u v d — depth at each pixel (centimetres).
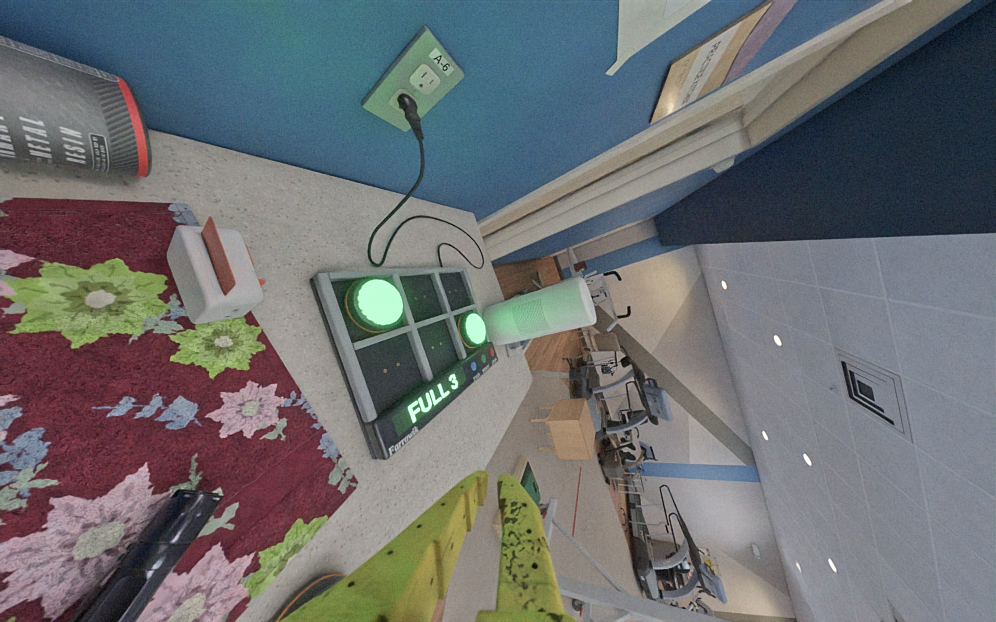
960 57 65.7
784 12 36.0
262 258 26.6
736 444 523.3
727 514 562.4
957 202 75.5
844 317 196.1
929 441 157.6
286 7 17.8
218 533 18.7
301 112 26.0
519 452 220.2
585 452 219.5
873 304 169.3
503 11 23.4
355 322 31.3
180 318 20.1
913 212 87.6
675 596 437.5
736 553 572.5
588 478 368.9
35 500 13.3
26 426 13.7
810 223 134.1
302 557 22.6
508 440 210.3
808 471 319.0
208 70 19.6
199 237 17.7
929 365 145.4
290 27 18.9
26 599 12.3
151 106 20.5
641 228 513.0
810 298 226.6
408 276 43.5
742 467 527.7
